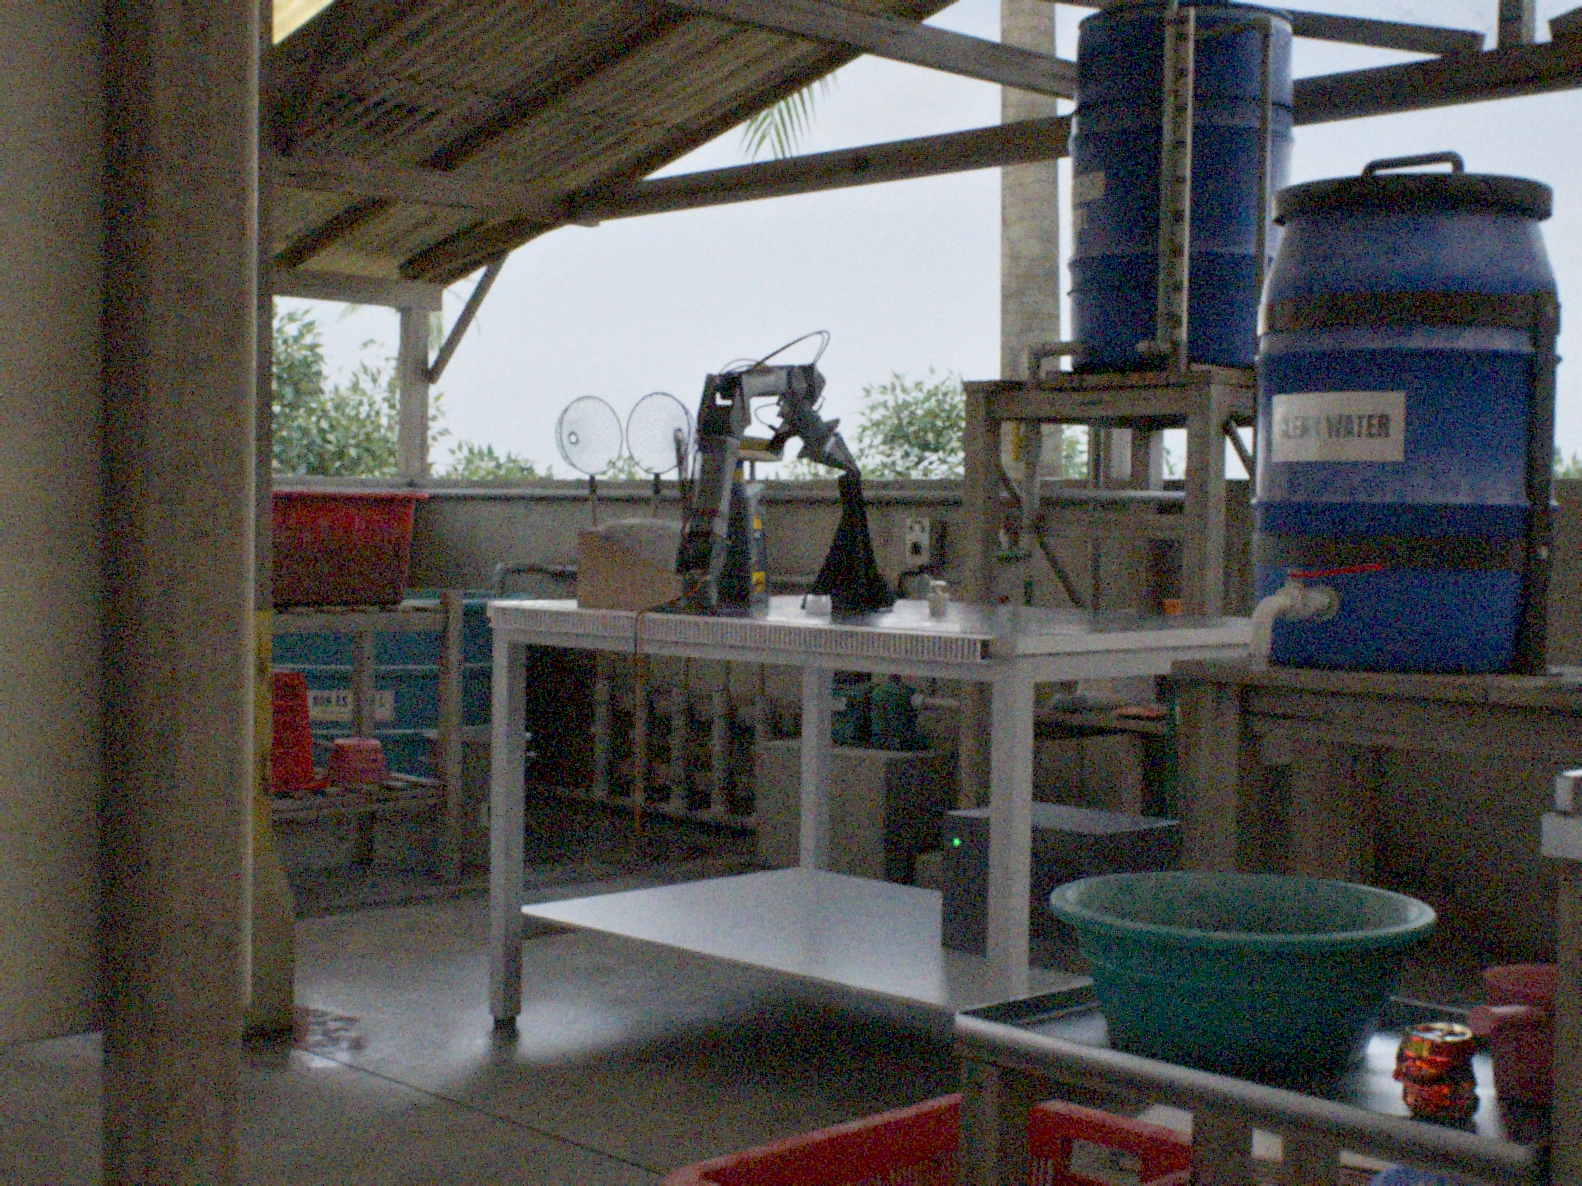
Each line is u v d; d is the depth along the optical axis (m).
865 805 6.422
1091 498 5.797
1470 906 5.595
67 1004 0.618
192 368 0.605
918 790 6.461
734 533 4.756
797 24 5.478
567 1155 3.677
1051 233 10.456
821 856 5.237
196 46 0.602
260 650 4.486
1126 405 5.360
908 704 6.555
